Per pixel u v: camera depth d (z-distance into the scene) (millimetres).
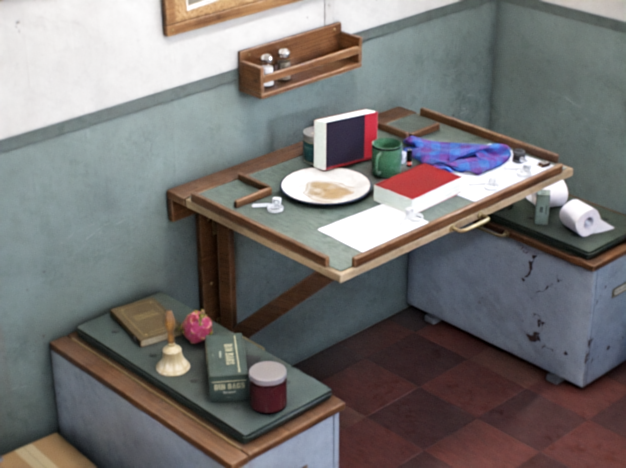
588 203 4015
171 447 3048
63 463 3275
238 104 3541
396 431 3742
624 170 4029
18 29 2984
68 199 3242
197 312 3227
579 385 3913
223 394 3031
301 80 3558
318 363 4070
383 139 3550
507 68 4243
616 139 4014
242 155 3615
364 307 4223
